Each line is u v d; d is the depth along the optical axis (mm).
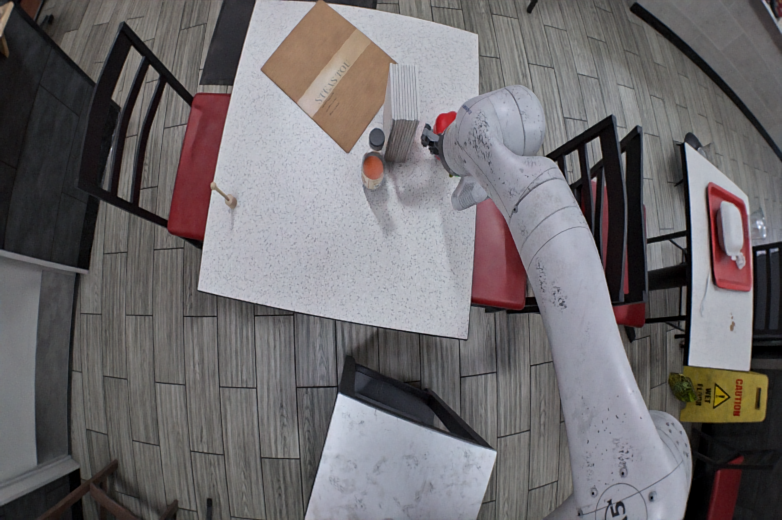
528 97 310
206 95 980
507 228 978
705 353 693
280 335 1376
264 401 1342
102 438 1259
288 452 1323
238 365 1352
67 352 1268
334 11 730
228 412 1326
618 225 651
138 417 1291
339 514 663
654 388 1429
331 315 657
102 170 1388
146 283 1364
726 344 702
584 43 1641
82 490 957
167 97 1470
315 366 1370
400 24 738
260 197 675
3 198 748
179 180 944
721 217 702
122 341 1326
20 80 735
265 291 655
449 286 675
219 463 1297
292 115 698
